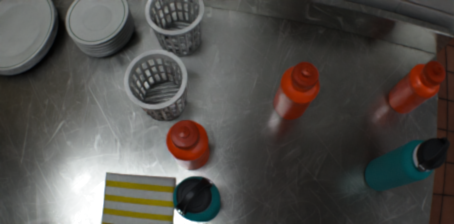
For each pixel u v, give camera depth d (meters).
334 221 0.772
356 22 0.850
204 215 0.585
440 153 0.527
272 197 0.789
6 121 0.836
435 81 0.674
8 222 0.764
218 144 0.822
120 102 0.850
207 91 0.857
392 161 0.655
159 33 0.799
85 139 0.825
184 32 0.753
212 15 0.913
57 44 0.894
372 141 0.823
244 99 0.852
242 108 0.846
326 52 0.885
